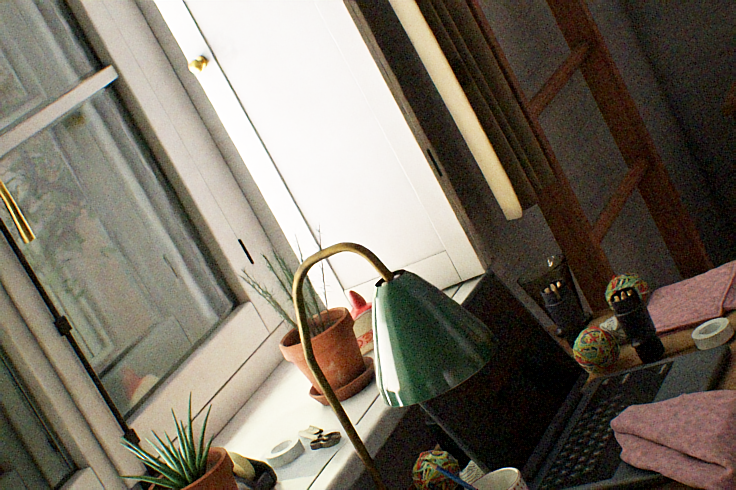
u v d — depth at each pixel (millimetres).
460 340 1917
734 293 2364
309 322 2473
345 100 2565
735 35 3518
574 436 2177
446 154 2733
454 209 2591
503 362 2220
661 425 2008
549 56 3187
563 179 2759
